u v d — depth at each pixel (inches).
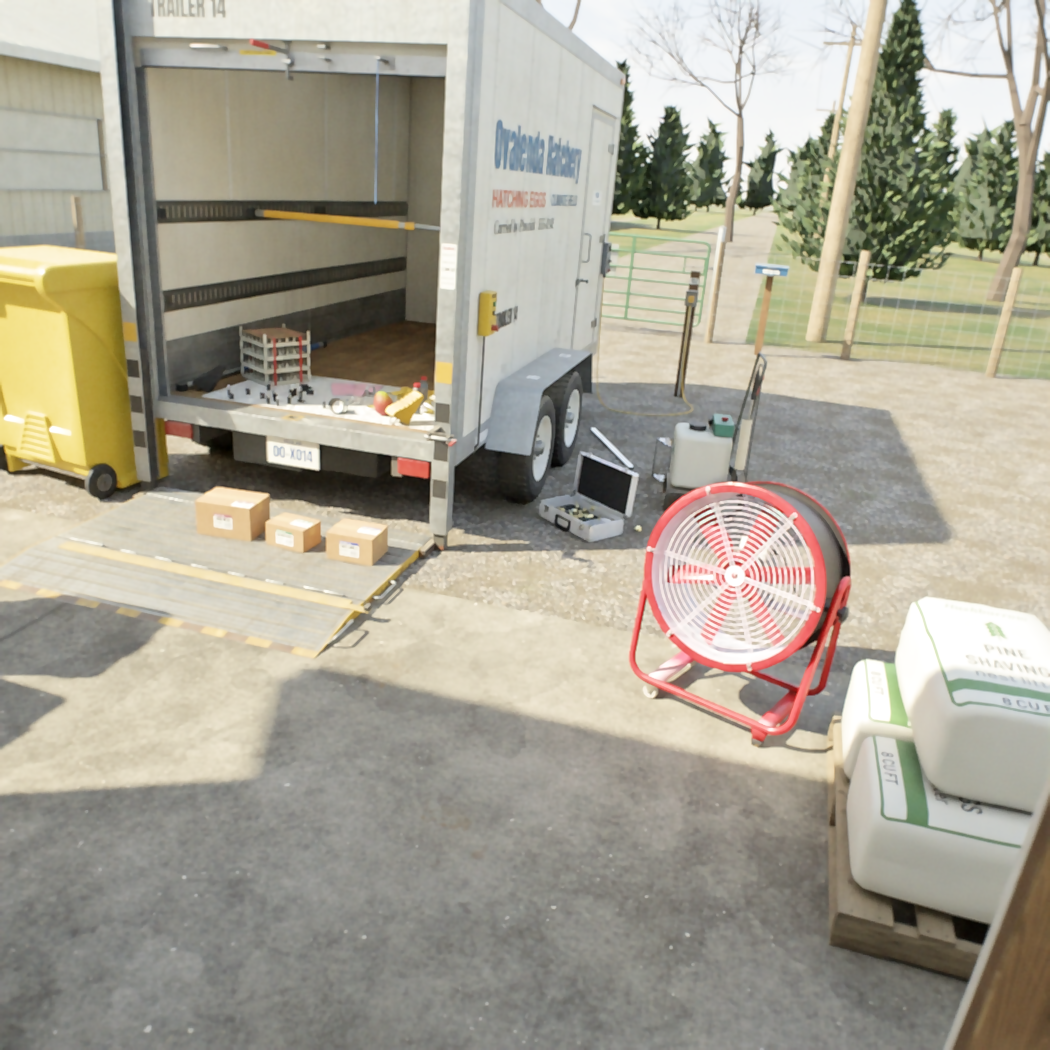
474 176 156.06
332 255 258.19
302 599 149.10
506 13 158.05
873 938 87.46
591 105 235.02
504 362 195.49
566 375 228.20
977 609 103.45
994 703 83.56
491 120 160.14
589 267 268.15
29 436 190.79
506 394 191.46
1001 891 83.96
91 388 183.18
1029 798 84.73
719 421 204.15
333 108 243.98
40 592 148.12
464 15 141.25
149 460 191.55
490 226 169.97
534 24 174.55
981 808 86.38
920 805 86.55
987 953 39.84
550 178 206.94
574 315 258.14
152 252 181.15
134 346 181.25
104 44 160.42
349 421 183.68
